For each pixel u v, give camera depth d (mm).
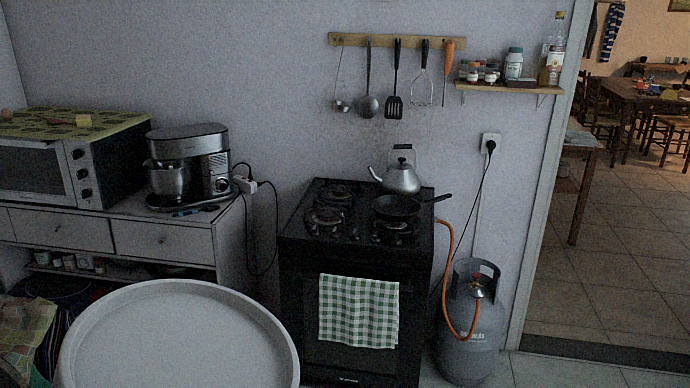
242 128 2188
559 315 2669
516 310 2294
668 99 4584
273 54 2023
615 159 4897
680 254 3322
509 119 1951
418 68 1936
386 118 1991
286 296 1776
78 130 1938
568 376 2246
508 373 2256
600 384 2203
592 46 6646
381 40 1903
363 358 1984
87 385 203
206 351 243
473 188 2098
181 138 1918
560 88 1767
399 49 1874
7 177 2022
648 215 3900
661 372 2280
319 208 1899
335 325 1705
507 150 2003
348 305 1653
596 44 6751
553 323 2603
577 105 5625
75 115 2158
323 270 1698
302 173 2225
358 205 1932
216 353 244
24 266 2360
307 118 2110
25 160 2060
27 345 1968
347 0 1881
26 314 2067
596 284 2961
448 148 2046
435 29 1865
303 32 1962
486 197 2103
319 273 1706
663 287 2943
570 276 3039
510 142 1988
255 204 2340
